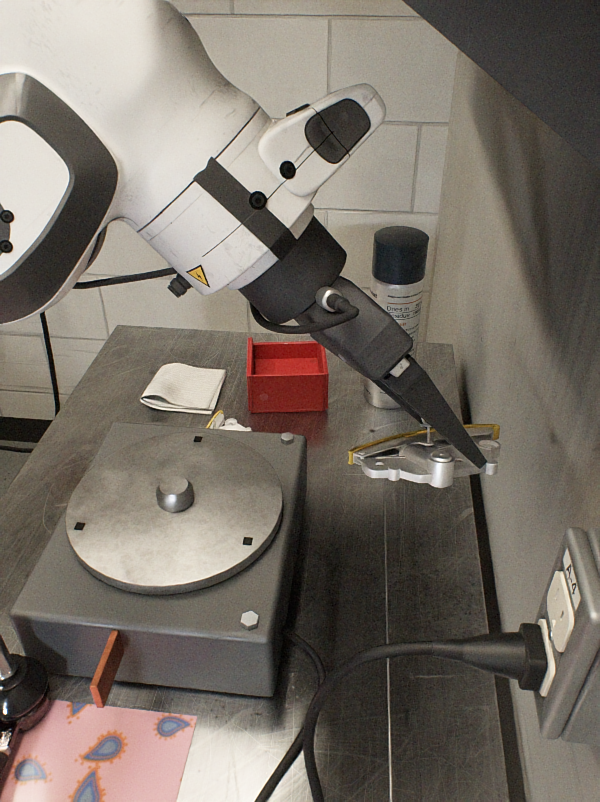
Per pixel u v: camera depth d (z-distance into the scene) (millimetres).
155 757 535
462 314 1106
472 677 592
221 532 597
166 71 287
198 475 657
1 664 518
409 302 816
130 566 566
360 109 320
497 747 542
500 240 813
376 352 327
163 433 733
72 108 281
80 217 288
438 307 1507
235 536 593
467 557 701
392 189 1566
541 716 348
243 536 593
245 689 570
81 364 1971
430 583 674
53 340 1932
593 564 311
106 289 1812
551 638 337
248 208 308
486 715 564
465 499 770
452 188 1380
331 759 535
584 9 298
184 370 959
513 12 302
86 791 514
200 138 297
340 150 322
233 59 1441
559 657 325
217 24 1405
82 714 563
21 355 1977
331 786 518
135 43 279
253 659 542
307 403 896
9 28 269
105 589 565
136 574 559
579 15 300
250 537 590
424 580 677
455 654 351
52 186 277
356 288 338
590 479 440
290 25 1391
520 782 559
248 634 530
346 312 304
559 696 325
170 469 664
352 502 767
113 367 993
